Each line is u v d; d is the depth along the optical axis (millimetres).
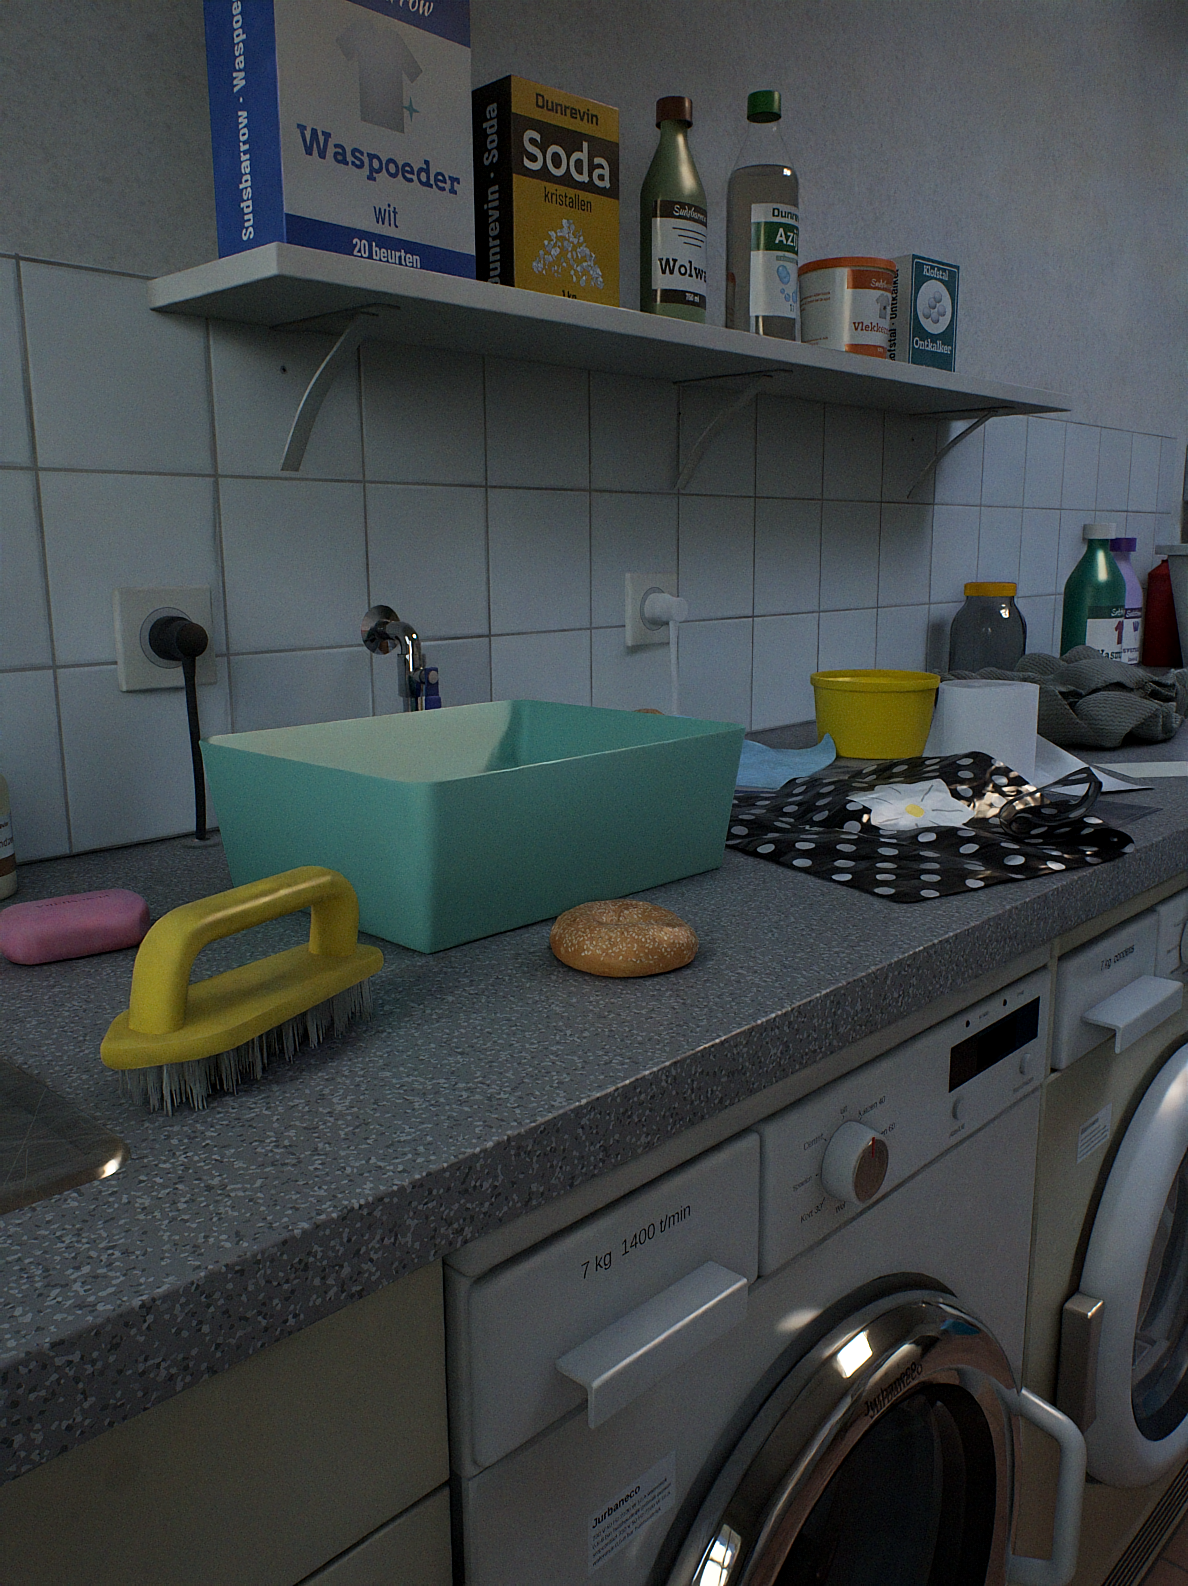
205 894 894
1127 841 996
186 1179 491
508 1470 599
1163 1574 1427
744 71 1475
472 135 1034
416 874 739
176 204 1003
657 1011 665
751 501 1582
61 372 951
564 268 1142
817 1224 771
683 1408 699
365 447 1156
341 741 976
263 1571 512
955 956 802
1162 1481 1402
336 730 973
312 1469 524
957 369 1915
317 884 621
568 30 1273
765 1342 753
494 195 1109
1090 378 2255
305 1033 637
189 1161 505
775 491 1615
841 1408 746
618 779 838
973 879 903
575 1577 647
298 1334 509
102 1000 686
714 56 1434
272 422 1084
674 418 1457
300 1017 620
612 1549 667
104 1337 403
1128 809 1159
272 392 1081
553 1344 604
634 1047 617
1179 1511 1477
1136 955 1114
